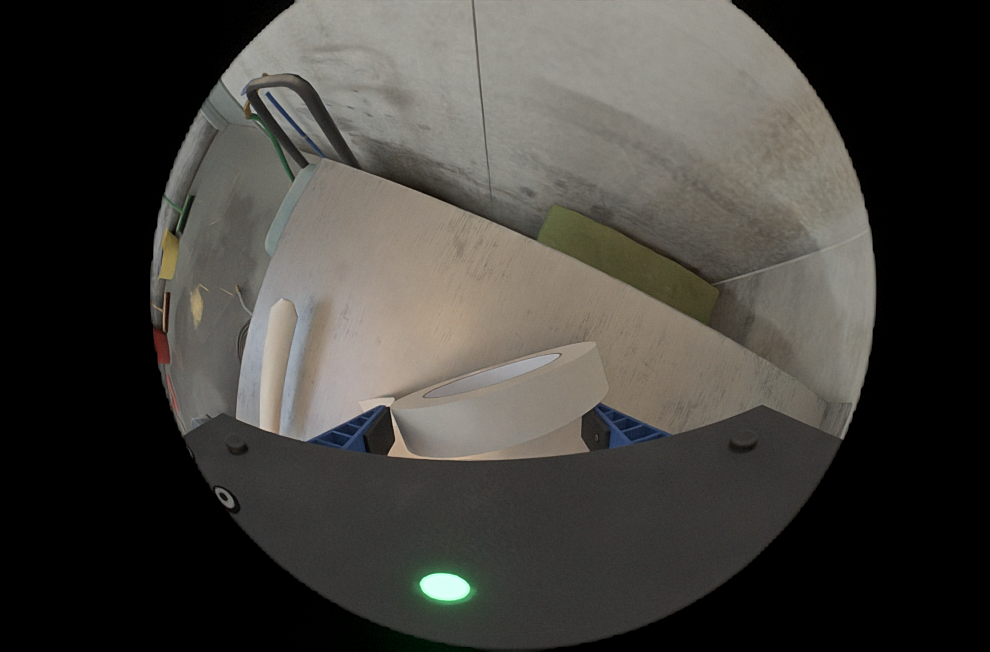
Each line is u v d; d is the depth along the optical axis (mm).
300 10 210
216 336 1056
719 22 137
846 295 233
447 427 105
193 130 745
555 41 293
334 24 303
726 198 417
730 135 295
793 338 365
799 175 253
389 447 121
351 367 198
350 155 530
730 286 650
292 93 600
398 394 197
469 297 205
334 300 203
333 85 537
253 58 347
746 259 538
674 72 256
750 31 110
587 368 122
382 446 113
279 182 1151
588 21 240
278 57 390
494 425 103
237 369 1044
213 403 1006
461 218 211
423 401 125
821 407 197
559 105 420
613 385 200
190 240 1111
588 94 370
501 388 106
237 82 478
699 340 205
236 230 1122
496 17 277
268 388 161
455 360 201
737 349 204
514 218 1001
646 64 268
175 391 962
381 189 213
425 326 203
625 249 564
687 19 165
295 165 1161
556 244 564
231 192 1147
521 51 332
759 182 331
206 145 1135
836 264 275
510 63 364
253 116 544
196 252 1103
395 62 422
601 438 108
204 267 1095
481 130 578
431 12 283
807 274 366
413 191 213
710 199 446
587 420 127
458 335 202
